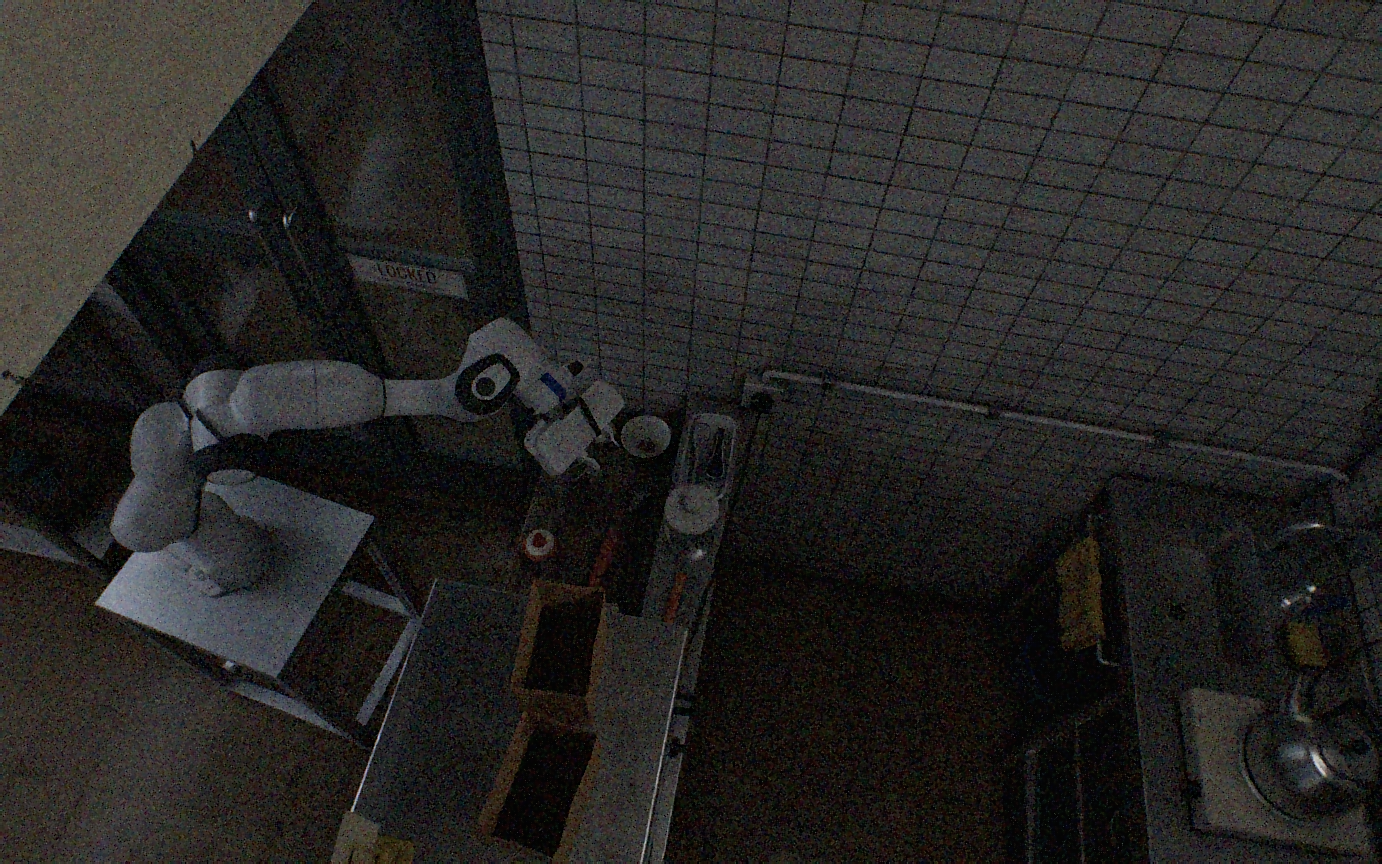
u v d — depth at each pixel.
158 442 1.321
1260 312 1.454
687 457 1.852
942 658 2.545
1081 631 1.840
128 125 0.462
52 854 2.150
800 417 1.969
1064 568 1.983
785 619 2.589
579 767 1.064
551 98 1.354
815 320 1.682
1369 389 1.559
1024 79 1.182
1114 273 1.442
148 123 0.476
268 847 2.186
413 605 2.287
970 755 2.396
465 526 2.705
